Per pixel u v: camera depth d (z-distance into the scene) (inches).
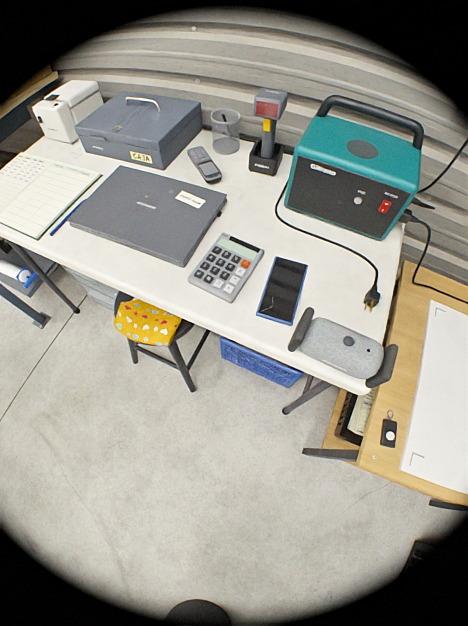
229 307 21.59
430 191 27.41
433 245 33.56
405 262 30.33
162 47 25.92
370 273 23.00
